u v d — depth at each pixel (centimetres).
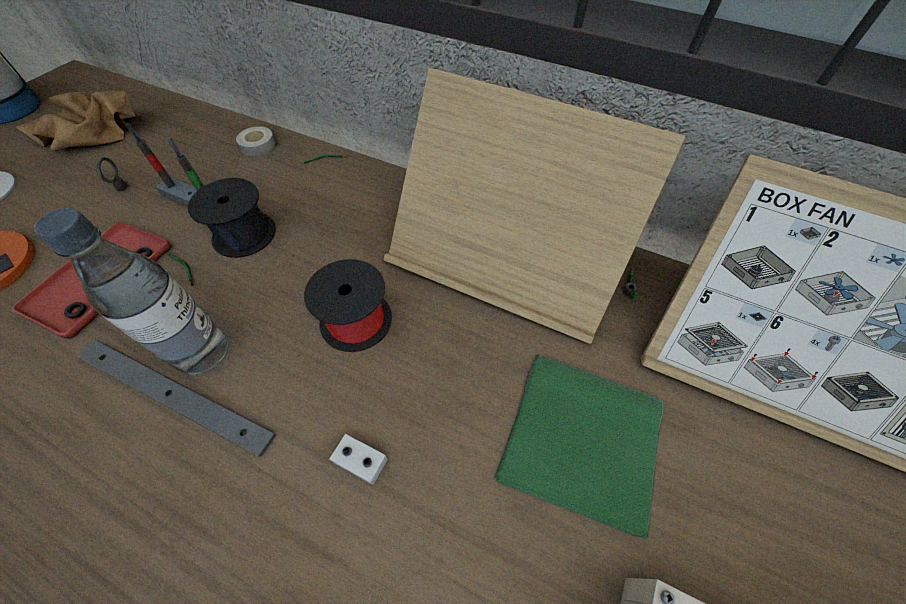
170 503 38.0
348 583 34.8
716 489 39.6
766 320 41.0
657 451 41.6
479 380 45.7
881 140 38.5
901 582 35.2
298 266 54.6
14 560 35.0
